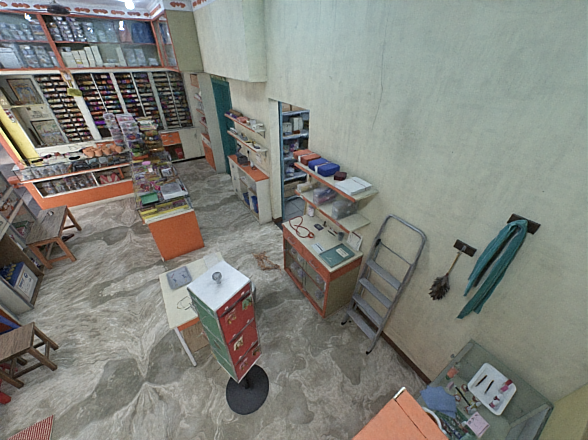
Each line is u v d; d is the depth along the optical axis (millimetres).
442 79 1345
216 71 3729
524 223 1181
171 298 2100
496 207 1314
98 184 4608
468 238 1493
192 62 4121
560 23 939
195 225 3484
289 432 1931
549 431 1178
